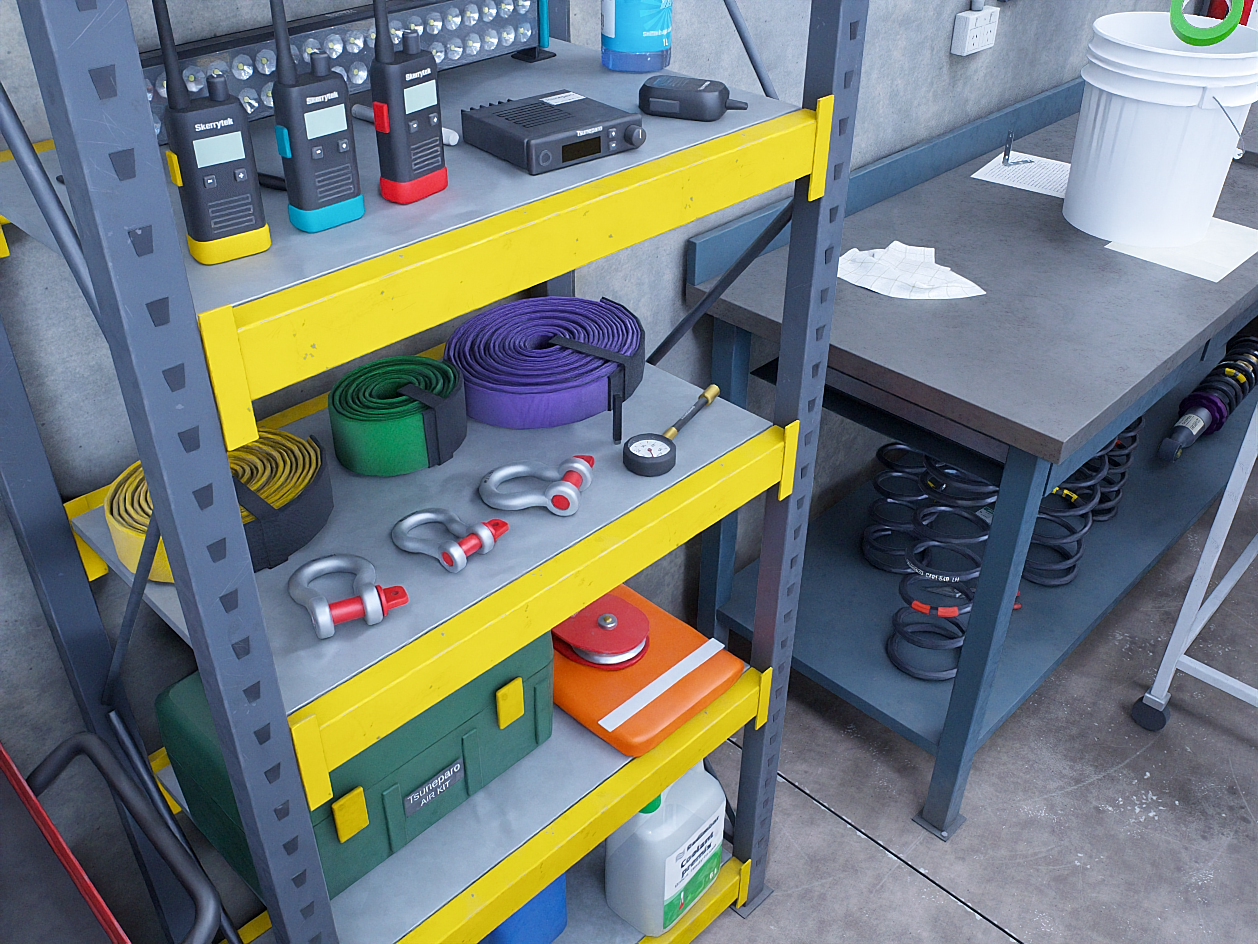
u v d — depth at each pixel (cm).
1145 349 180.3
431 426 134.0
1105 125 206.7
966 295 195.1
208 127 84.0
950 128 244.4
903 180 232.8
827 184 126.5
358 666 109.9
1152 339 183.0
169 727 131.8
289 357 84.8
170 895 163.1
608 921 184.5
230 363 81.1
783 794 221.0
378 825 136.2
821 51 119.3
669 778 157.9
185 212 87.6
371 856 137.9
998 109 256.4
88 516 128.9
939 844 211.6
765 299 193.3
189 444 81.6
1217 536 207.0
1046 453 160.9
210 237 87.9
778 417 145.5
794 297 135.6
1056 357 177.8
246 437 84.7
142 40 117.7
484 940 172.1
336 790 127.9
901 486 270.7
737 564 254.8
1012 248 211.8
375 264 89.8
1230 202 232.3
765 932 196.4
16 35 109.0
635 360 149.9
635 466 135.7
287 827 105.7
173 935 166.9
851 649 225.2
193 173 84.9
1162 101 197.6
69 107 66.5
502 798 149.6
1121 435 246.6
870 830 214.1
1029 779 224.3
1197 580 213.3
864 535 248.1
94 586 139.9
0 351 115.0
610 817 150.2
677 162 109.1
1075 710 239.4
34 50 66.5
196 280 87.0
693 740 158.5
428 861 141.5
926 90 231.3
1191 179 204.9
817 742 231.8
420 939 132.8
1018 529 173.3
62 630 133.2
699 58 179.3
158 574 118.1
